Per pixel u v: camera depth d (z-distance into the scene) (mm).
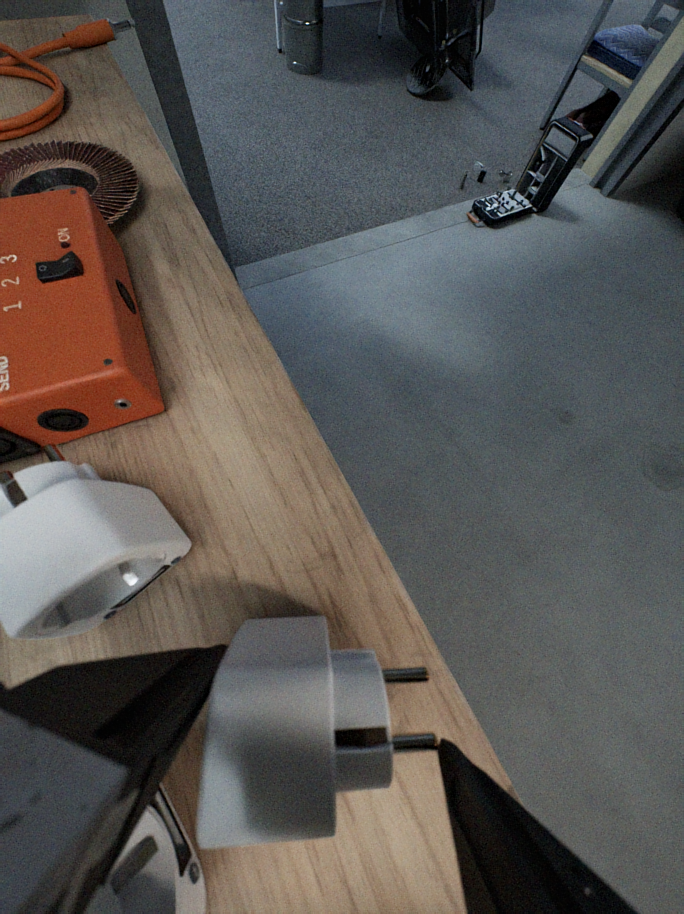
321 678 87
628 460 1195
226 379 184
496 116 2201
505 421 1234
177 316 201
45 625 99
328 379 1268
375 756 84
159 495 156
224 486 159
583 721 869
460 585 988
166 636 133
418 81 2226
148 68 686
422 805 116
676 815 805
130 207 226
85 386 134
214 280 215
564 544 1057
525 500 1111
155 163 263
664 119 1570
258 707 82
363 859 110
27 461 159
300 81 2249
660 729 872
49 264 152
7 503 104
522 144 2071
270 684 85
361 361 1312
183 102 751
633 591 1010
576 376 1341
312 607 140
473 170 1922
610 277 1602
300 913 105
